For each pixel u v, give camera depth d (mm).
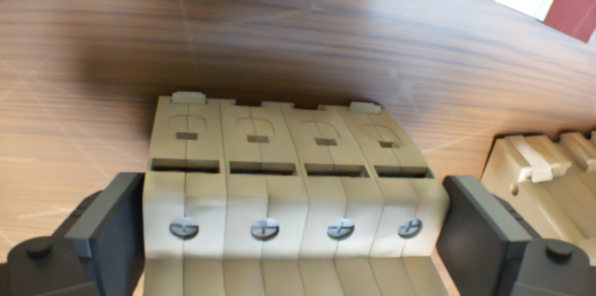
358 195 107
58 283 65
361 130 133
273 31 132
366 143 126
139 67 131
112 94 134
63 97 131
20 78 125
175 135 115
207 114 129
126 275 96
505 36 144
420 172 122
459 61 147
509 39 145
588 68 157
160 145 111
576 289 64
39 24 118
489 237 88
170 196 97
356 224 108
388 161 120
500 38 144
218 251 105
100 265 82
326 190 106
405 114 155
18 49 120
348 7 131
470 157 170
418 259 117
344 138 127
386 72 145
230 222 102
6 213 150
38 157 141
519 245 82
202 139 116
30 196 148
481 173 176
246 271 105
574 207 140
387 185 112
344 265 112
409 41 140
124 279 95
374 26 135
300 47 136
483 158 172
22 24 117
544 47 149
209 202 99
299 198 103
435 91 152
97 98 133
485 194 102
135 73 131
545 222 136
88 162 145
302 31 133
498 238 84
